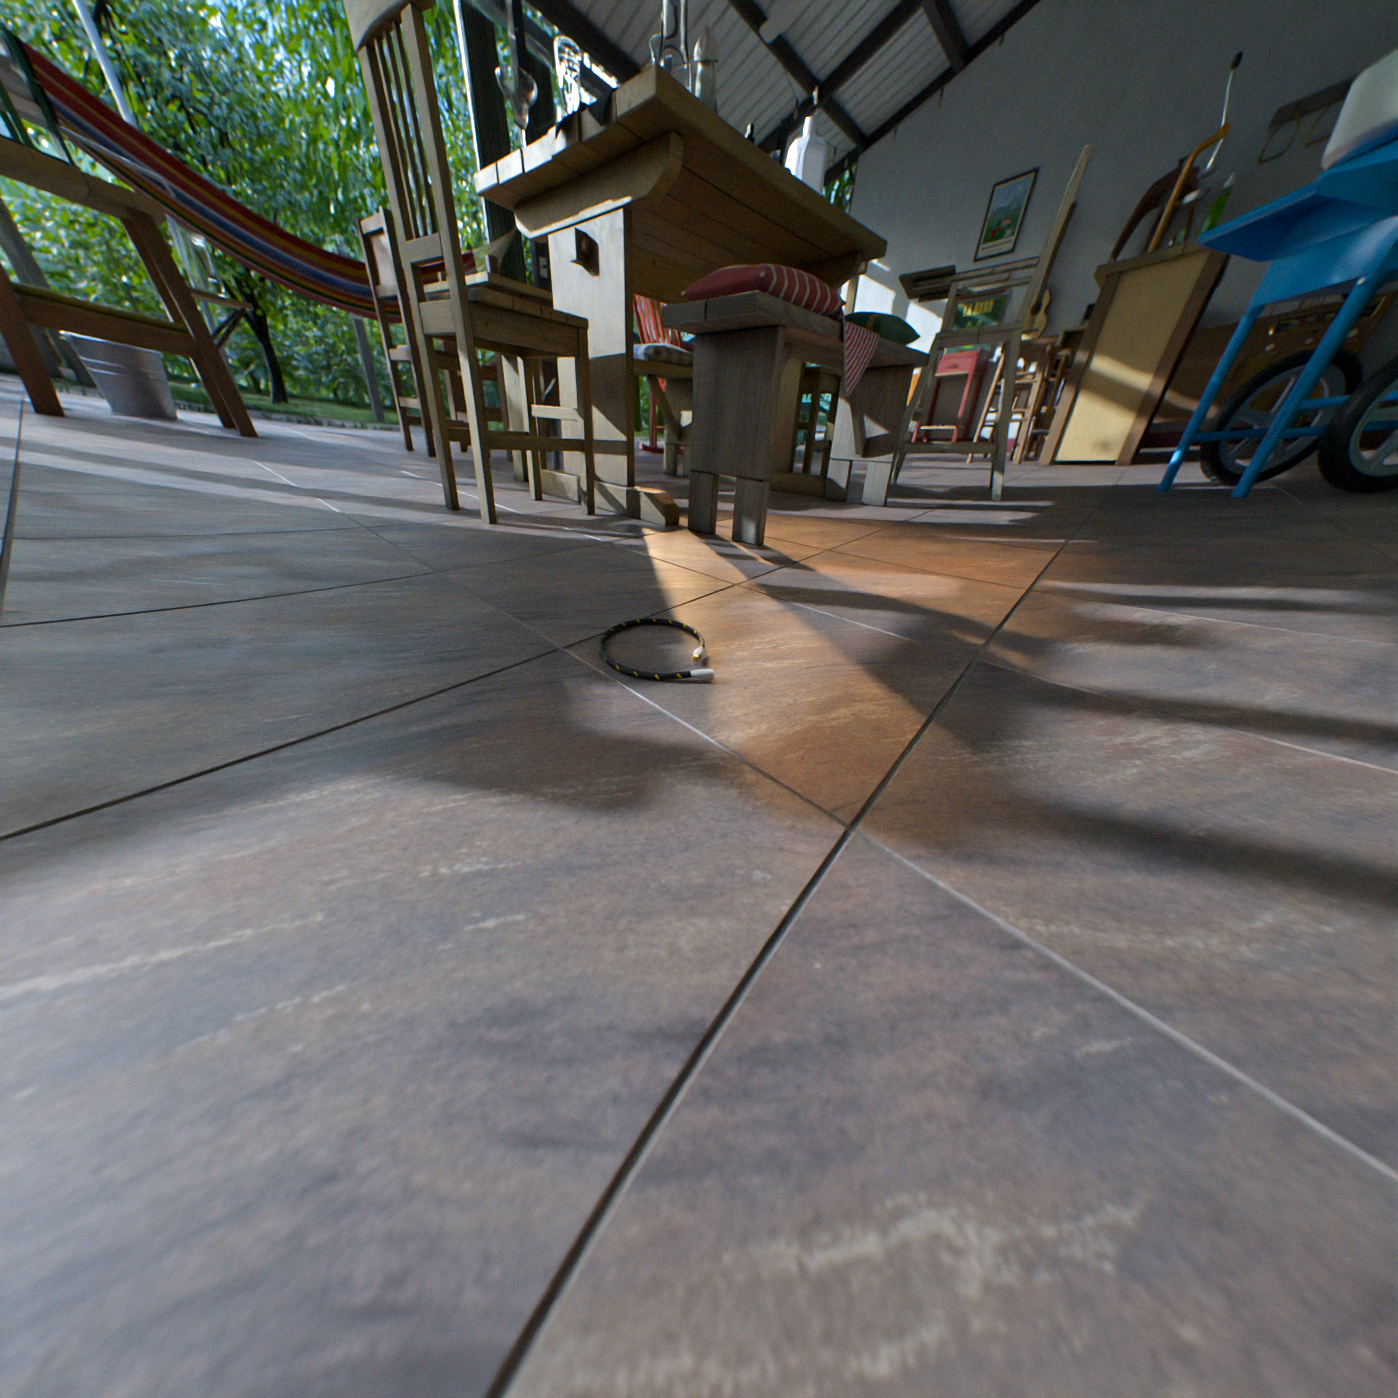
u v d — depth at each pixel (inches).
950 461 180.90
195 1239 8.16
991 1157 9.04
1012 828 15.92
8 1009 11.04
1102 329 144.54
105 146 120.79
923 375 88.54
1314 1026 11.89
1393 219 72.81
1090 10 213.81
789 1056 9.89
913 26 217.99
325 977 11.02
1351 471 78.66
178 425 107.32
